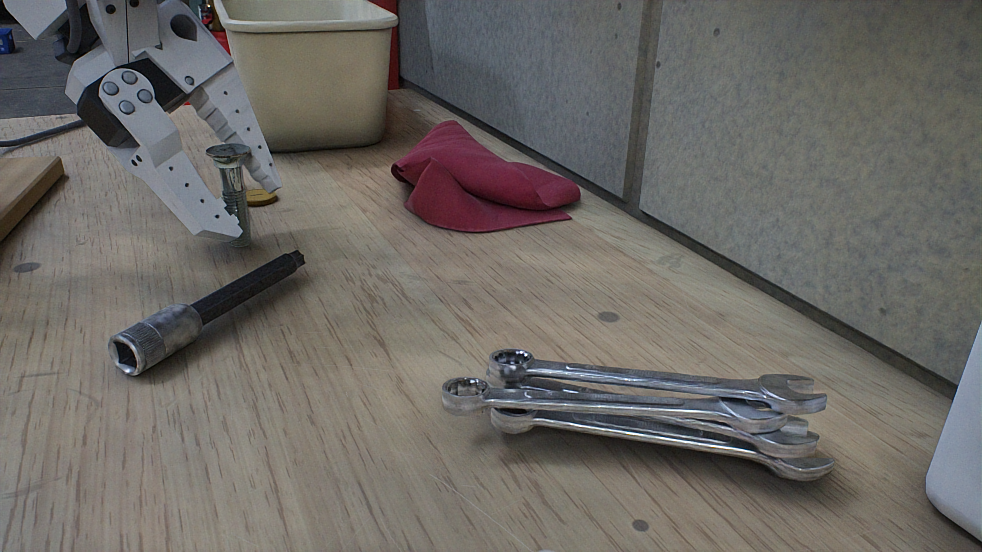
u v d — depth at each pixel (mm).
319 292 342
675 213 409
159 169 344
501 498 224
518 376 250
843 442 251
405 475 232
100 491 223
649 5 404
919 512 222
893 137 283
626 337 311
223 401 265
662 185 415
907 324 292
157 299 332
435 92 698
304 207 439
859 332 315
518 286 352
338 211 434
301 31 495
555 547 207
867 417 264
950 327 276
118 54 333
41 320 313
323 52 507
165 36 347
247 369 283
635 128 433
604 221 429
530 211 437
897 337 297
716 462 241
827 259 321
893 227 290
